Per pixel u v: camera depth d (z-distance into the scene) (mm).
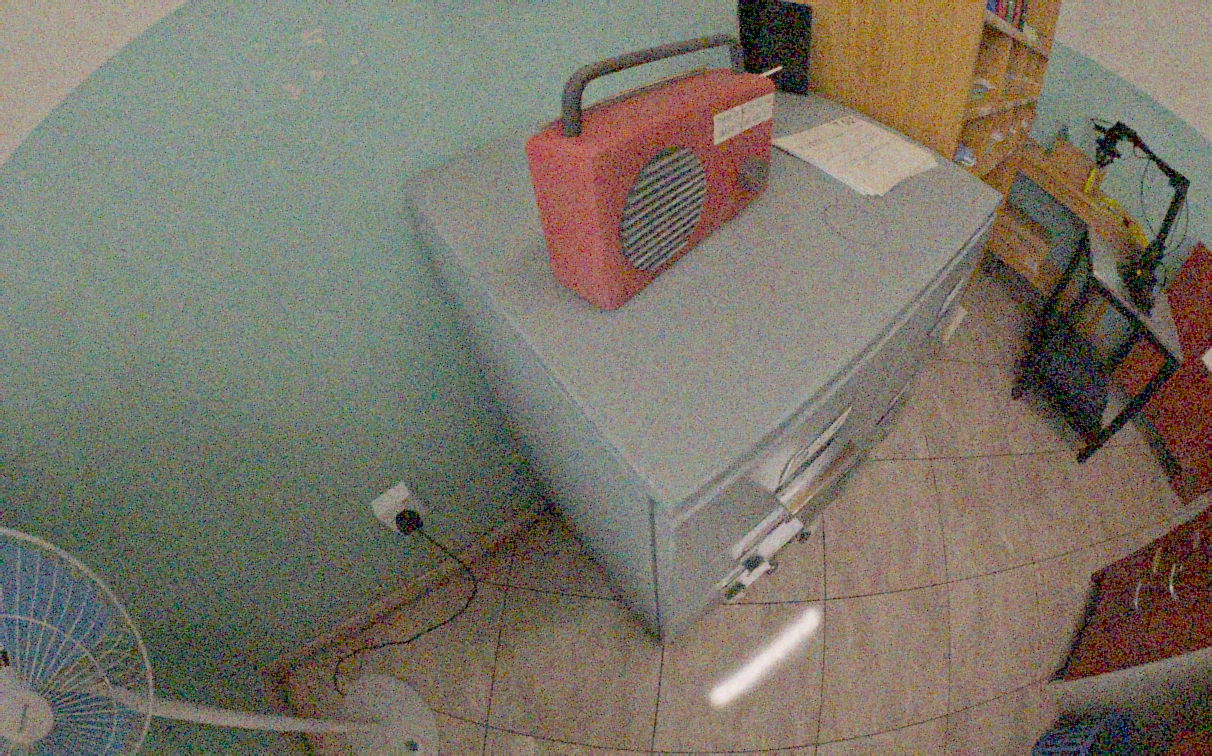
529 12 389
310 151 354
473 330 508
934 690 773
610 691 925
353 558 827
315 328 498
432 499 878
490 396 800
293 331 476
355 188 423
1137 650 361
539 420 422
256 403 488
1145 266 618
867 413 451
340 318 518
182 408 394
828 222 331
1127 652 392
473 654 991
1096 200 864
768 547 510
